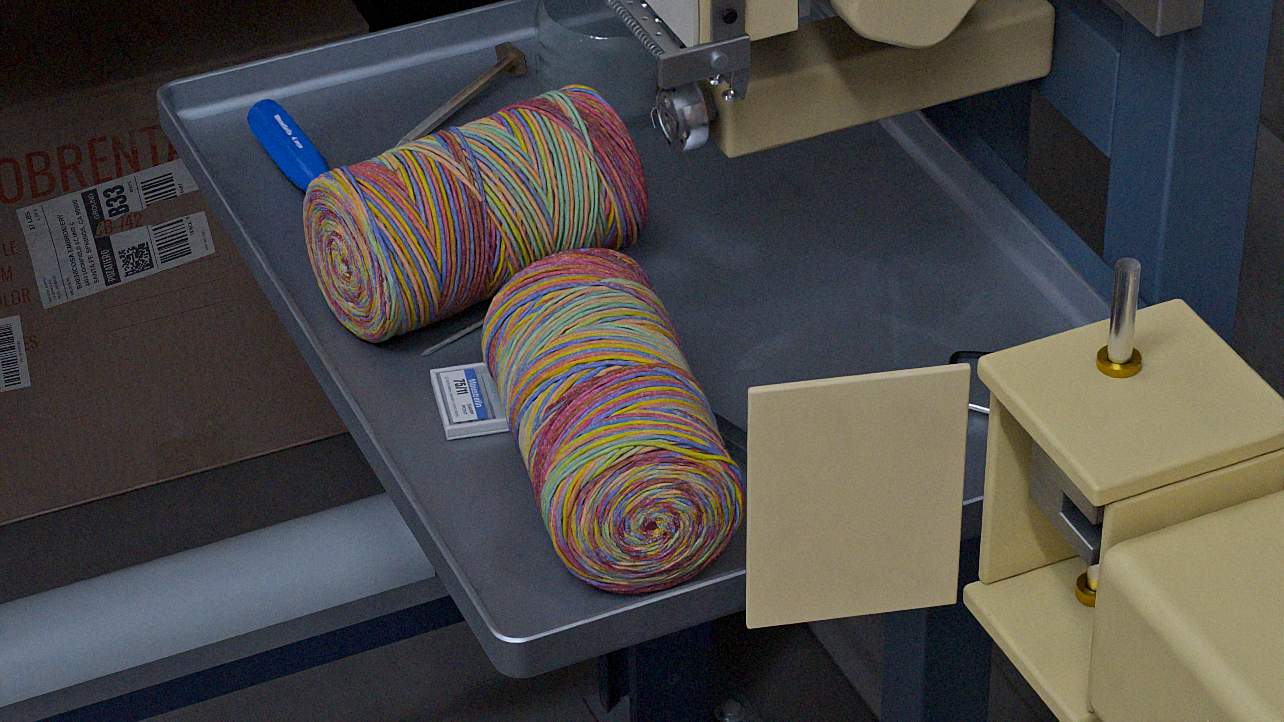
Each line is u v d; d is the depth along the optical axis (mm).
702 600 1328
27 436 2727
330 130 1646
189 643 2573
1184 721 858
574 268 1400
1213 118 1463
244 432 2823
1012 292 1523
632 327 1367
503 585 1356
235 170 1617
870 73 1499
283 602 2596
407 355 1489
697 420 1326
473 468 1420
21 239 2614
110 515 2788
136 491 2815
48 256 2632
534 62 1697
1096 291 1487
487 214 1470
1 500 2758
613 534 1317
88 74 2583
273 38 2624
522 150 1485
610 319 1369
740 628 2658
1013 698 2303
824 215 1577
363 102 1667
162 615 2563
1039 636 953
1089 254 1554
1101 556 890
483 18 1705
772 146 1499
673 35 1464
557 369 1350
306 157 1590
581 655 1316
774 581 956
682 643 2470
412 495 1373
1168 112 1455
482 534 1384
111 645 2548
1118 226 1529
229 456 2833
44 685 2533
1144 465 879
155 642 2561
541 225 1483
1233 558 874
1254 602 859
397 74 1689
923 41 1399
